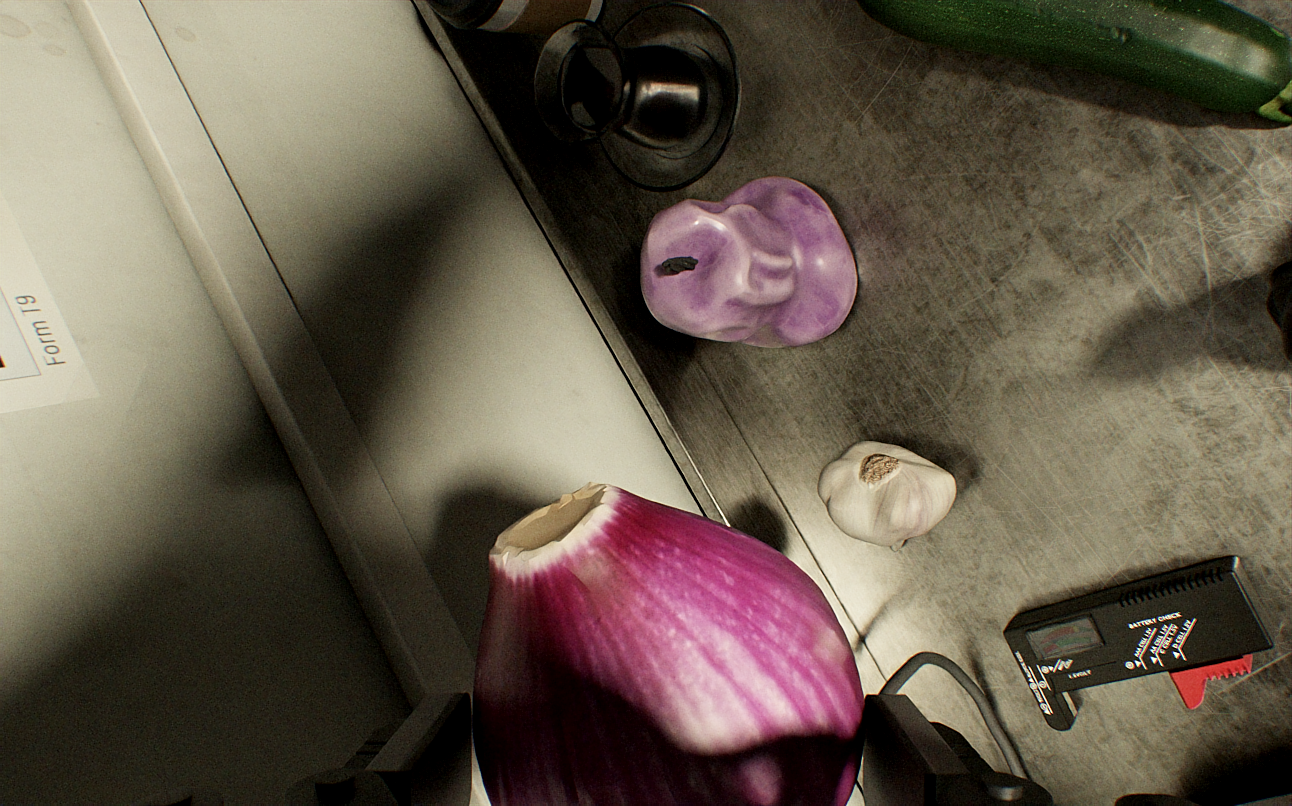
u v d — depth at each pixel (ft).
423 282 1.485
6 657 0.851
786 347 1.692
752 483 1.726
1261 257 1.230
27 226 1.075
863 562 1.683
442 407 1.377
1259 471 1.279
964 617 1.585
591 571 0.447
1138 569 1.400
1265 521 1.286
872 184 1.534
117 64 1.219
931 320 1.518
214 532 1.044
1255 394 1.264
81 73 1.235
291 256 1.324
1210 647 1.293
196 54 1.396
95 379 1.031
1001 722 1.582
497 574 0.477
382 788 0.372
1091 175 1.333
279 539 1.093
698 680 0.428
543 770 0.439
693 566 0.461
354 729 1.040
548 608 0.449
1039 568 1.490
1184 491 1.341
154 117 1.212
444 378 1.410
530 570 0.455
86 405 1.010
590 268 1.717
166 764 0.896
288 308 1.204
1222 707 1.366
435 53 1.843
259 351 1.145
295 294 1.295
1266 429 1.264
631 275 1.803
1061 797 1.543
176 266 1.185
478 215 1.673
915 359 1.548
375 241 1.457
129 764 0.875
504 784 0.463
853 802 1.564
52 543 0.925
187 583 0.995
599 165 1.871
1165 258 1.297
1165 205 1.285
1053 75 1.338
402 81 1.720
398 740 0.434
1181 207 1.274
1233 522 1.310
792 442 1.724
